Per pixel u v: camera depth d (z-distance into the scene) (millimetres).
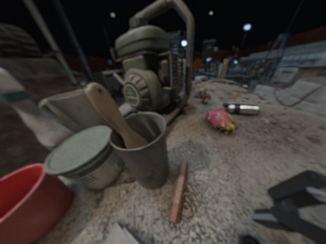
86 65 2939
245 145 236
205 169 193
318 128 214
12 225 82
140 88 256
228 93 610
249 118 349
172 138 297
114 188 173
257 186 150
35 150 982
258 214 92
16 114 867
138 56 236
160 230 118
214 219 122
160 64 256
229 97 537
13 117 847
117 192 167
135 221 128
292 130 237
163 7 238
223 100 551
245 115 365
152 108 312
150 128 177
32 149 960
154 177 135
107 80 3535
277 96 954
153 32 196
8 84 115
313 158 176
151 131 181
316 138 201
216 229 112
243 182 159
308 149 196
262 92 1146
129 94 292
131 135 137
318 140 198
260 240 98
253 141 244
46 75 1117
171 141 285
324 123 219
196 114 422
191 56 273
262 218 87
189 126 345
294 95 778
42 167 129
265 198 133
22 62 972
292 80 874
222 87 694
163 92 361
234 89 632
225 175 175
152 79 253
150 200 152
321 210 110
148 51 224
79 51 2665
